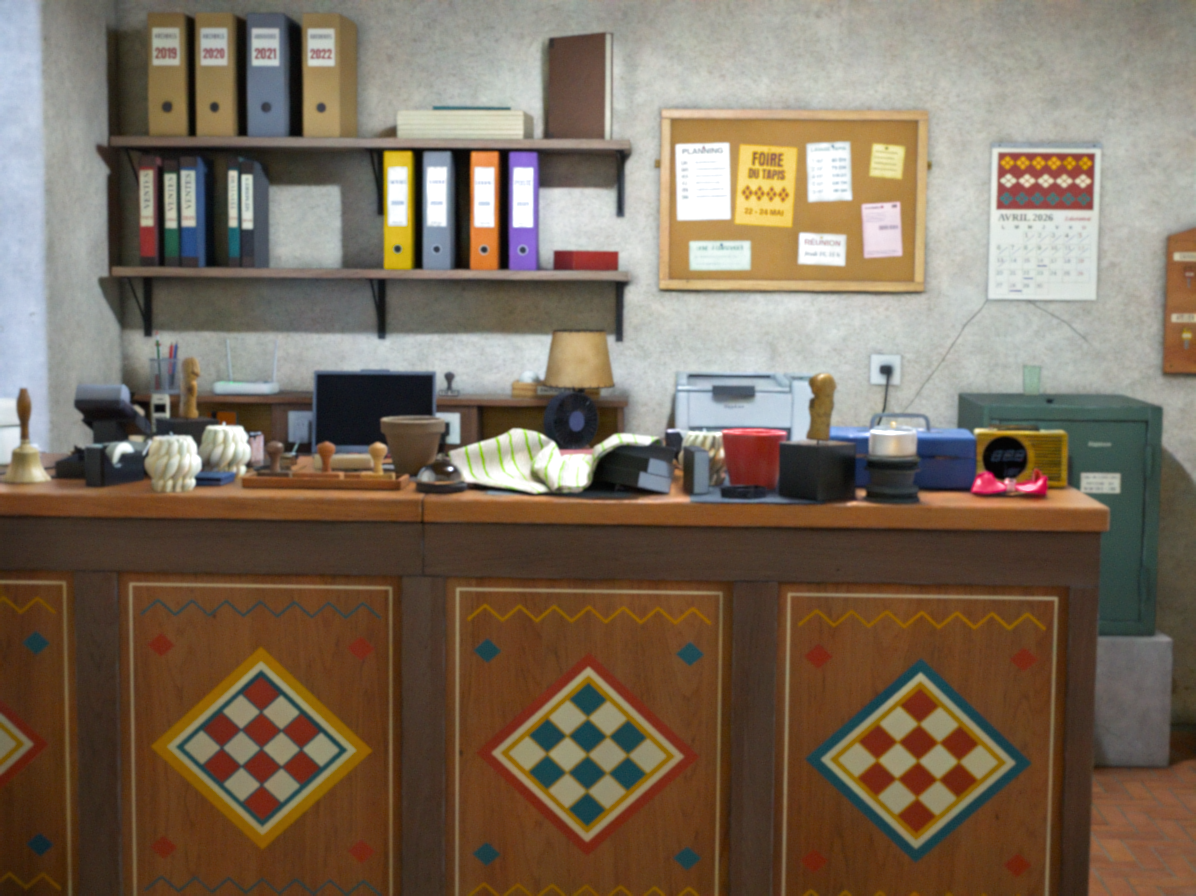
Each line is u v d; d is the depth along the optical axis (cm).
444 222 519.8
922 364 544.6
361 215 547.0
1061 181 537.3
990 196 539.2
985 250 540.8
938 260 541.5
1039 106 536.3
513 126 516.5
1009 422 498.3
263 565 315.6
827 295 543.7
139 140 520.1
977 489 318.5
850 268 541.4
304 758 320.0
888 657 314.5
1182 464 544.2
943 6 534.7
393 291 548.7
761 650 313.8
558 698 317.3
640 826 318.9
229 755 320.5
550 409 494.0
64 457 368.6
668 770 317.7
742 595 313.0
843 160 538.5
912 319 543.5
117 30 544.7
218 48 518.2
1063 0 533.3
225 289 550.6
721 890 319.4
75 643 319.8
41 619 319.6
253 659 318.8
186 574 317.9
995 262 540.2
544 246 545.6
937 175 539.2
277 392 548.3
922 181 537.4
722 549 312.2
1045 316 541.9
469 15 540.3
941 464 328.6
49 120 485.7
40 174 483.3
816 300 544.0
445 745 318.9
